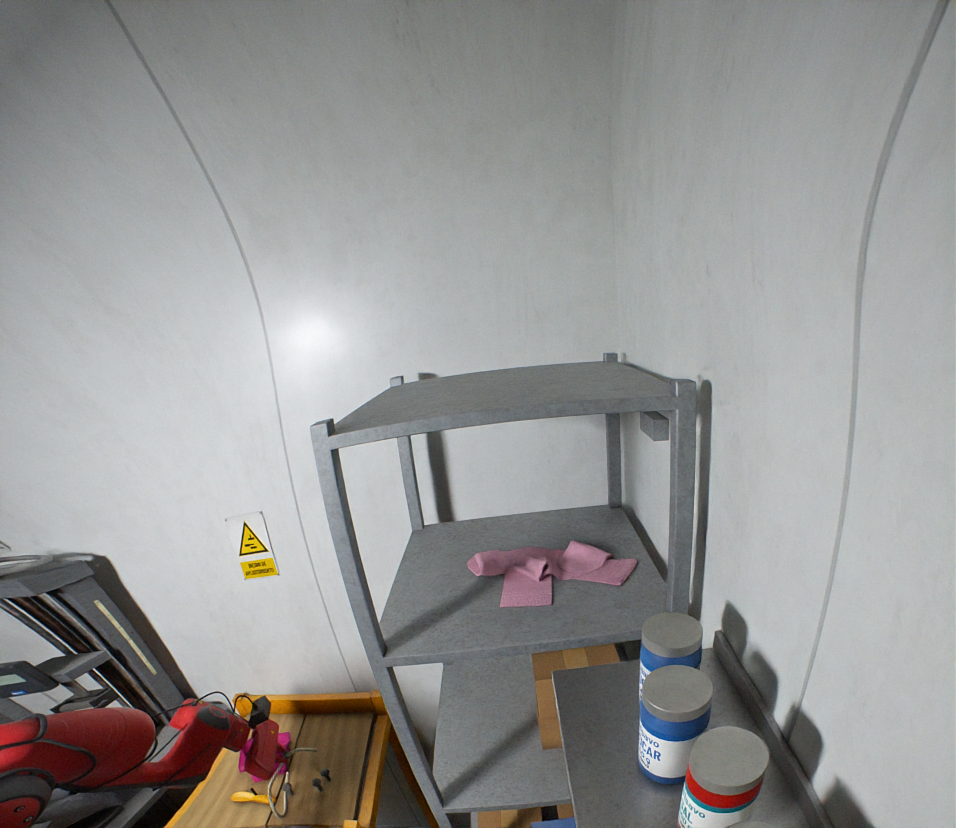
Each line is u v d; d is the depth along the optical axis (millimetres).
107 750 671
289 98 817
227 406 1050
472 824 1353
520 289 1069
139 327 942
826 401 392
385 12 792
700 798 407
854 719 392
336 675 1492
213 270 911
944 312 239
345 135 844
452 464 1249
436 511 1300
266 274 930
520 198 954
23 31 790
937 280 241
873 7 282
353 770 1255
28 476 1059
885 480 328
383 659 757
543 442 1261
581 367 993
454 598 910
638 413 1090
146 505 1124
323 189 876
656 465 1001
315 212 892
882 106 270
